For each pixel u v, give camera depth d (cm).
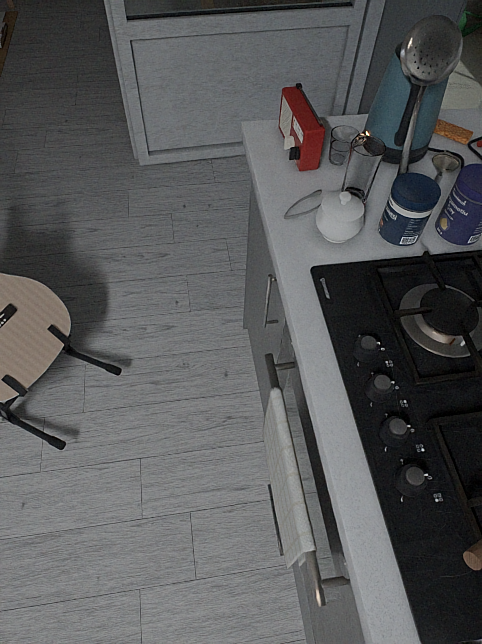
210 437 160.5
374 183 100.3
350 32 203.7
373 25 209.3
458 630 54.6
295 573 123.9
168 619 130.4
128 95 206.8
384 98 95.9
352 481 64.8
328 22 198.3
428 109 94.1
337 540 77.2
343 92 227.4
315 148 97.1
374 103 99.8
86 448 156.9
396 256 88.6
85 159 241.1
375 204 96.6
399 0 213.6
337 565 78.9
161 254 206.2
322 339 77.7
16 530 142.0
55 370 172.8
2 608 130.5
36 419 162.0
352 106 242.0
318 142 96.0
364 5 195.4
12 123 256.7
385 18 219.5
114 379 171.6
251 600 133.7
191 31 190.2
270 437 99.6
